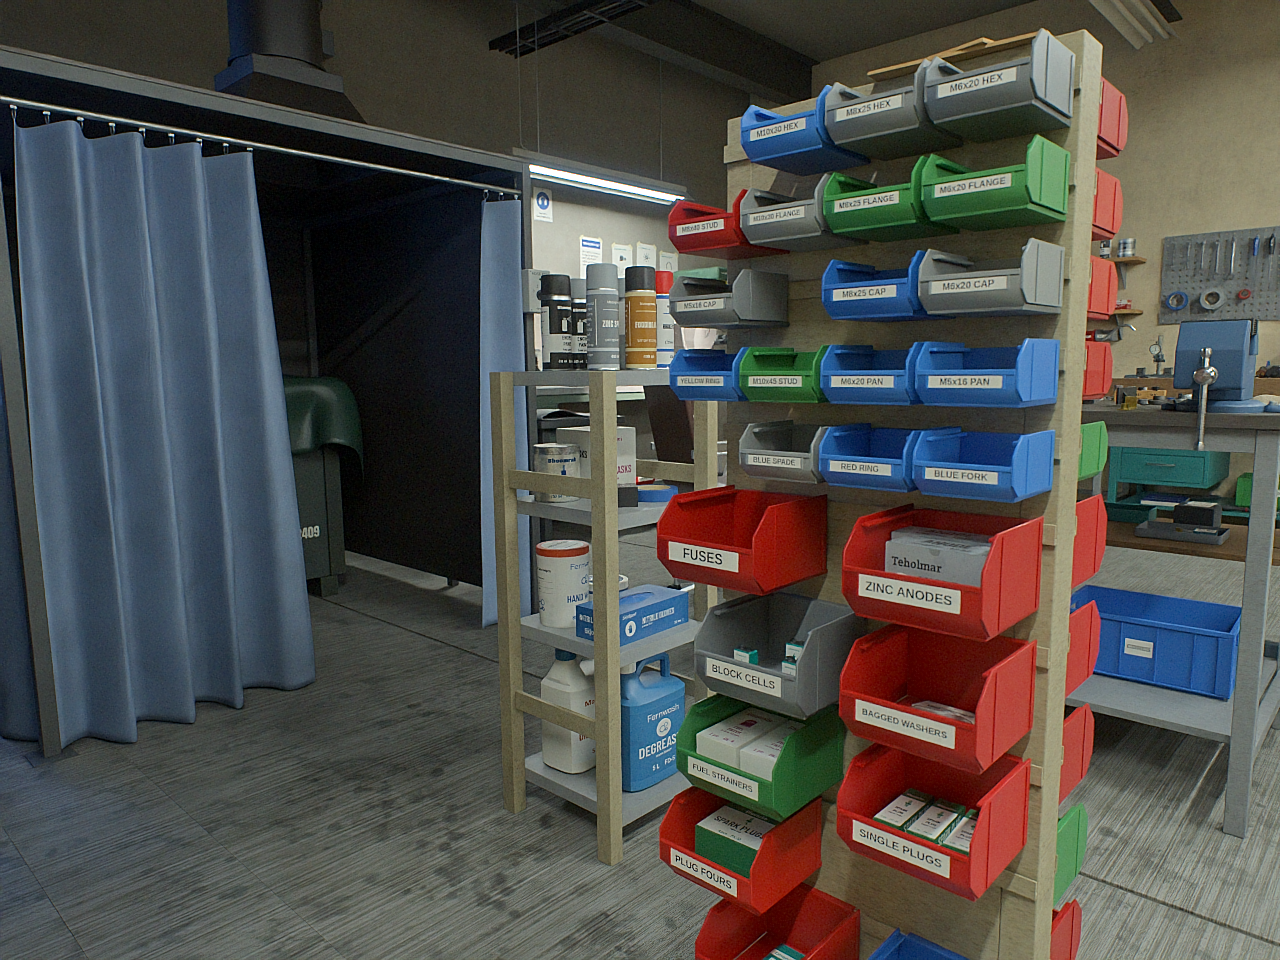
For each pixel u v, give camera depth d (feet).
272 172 11.529
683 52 18.399
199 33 13.461
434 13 16.451
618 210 20.482
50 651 7.331
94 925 5.156
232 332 8.392
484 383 10.713
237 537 8.706
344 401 12.256
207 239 7.859
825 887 3.802
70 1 12.198
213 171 8.190
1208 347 5.620
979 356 3.051
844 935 3.556
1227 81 16.504
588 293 5.531
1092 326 18.556
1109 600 8.115
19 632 7.553
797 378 3.148
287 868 5.728
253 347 8.293
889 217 2.878
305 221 14.435
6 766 7.265
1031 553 2.905
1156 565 14.069
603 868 5.690
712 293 3.721
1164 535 9.043
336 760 7.313
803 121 3.021
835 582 3.604
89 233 7.447
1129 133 17.706
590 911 5.240
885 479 2.967
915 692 3.357
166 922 5.177
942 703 3.285
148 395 7.633
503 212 10.477
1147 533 9.147
